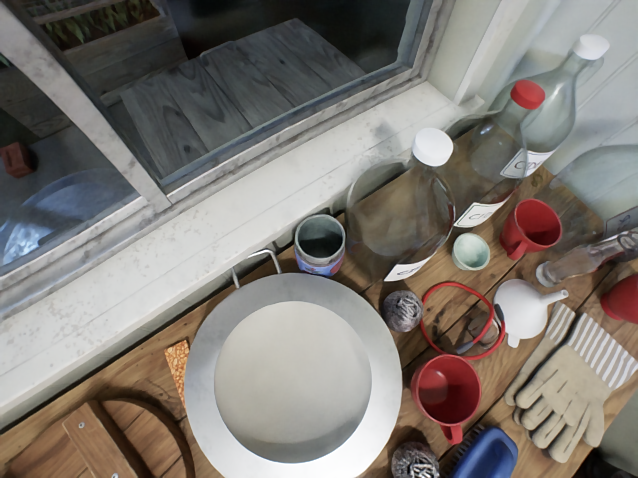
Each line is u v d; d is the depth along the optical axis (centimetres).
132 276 41.8
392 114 55.6
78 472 40.1
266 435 43.1
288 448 41.9
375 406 41.9
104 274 41.7
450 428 39.8
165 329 52.2
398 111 56.0
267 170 49.6
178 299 42.5
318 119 50.6
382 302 55.4
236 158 45.7
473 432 45.8
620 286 50.8
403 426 46.8
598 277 58.1
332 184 48.9
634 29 47.5
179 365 48.4
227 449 38.9
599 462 105.2
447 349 52.1
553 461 44.8
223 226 45.4
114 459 38.8
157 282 41.6
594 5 49.4
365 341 45.7
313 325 50.8
